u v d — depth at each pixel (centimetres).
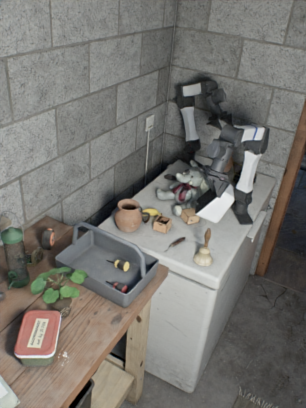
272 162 230.6
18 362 105.9
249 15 199.7
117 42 174.8
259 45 204.1
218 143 141.2
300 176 422.3
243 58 211.0
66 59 147.7
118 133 202.4
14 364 105.2
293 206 365.4
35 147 148.0
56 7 134.1
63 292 111.6
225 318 215.5
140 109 215.8
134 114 211.3
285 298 259.1
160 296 166.7
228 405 190.6
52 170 162.1
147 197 193.5
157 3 195.4
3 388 91.9
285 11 191.1
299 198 379.4
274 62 204.4
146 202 189.4
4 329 114.7
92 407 159.1
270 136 223.8
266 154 229.9
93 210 204.3
